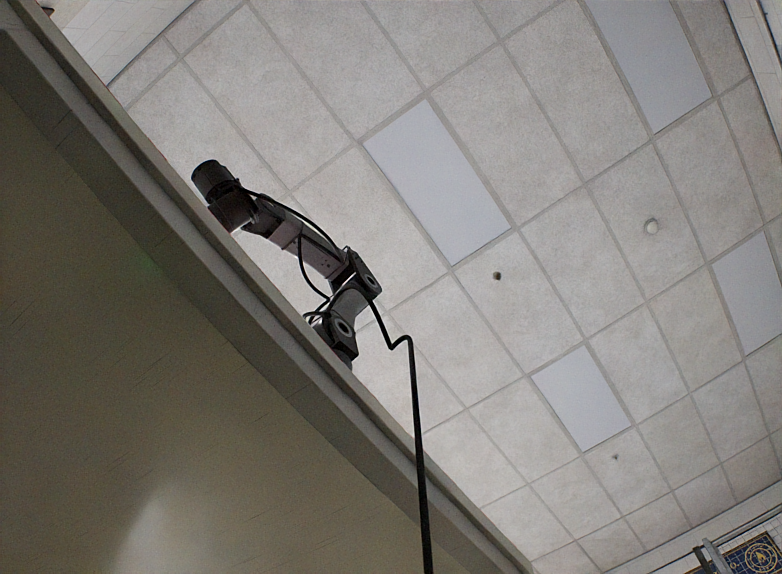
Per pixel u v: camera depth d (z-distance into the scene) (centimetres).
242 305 56.5
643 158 361.7
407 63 334.0
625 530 536.6
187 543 80.4
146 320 62.2
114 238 57.5
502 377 441.8
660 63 332.8
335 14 320.2
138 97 339.0
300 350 62.5
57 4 193.9
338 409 62.5
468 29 324.8
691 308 415.8
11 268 58.9
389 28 324.4
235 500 75.6
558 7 318.1
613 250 392.7
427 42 328.5
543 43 328.4
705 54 328.6
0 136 51.9
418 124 352.4
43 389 66.9
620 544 547.3
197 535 79.5
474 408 455.4
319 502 75.7
